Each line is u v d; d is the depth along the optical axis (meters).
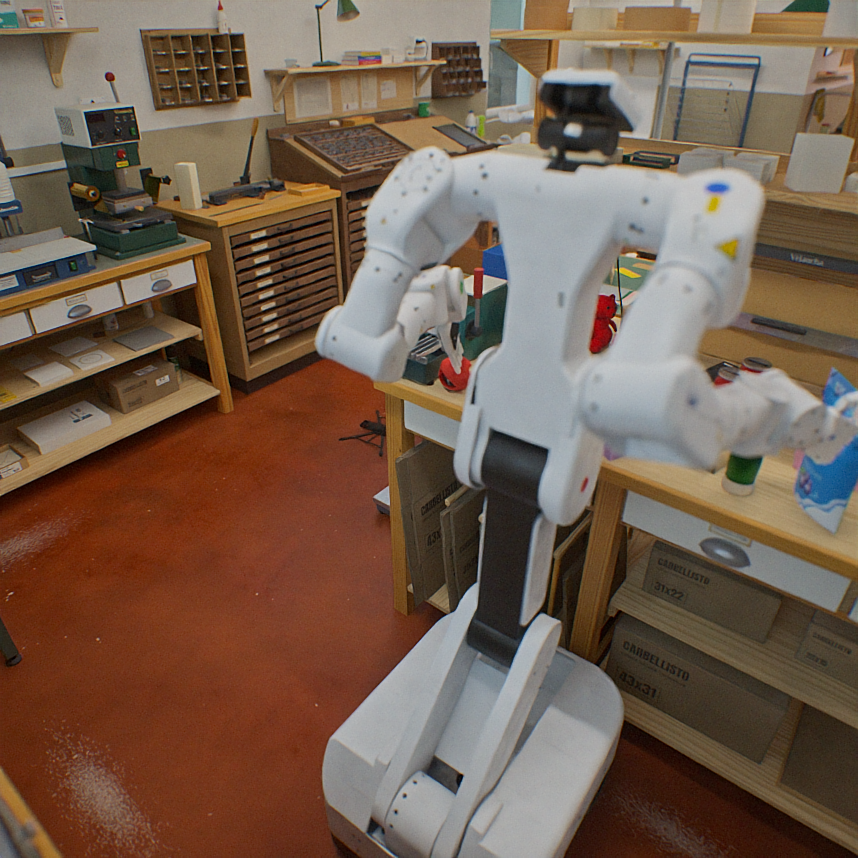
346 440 3.096
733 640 1.535
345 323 1.039
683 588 1.592
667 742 1.638
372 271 1.004
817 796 1.491
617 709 1.449
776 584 1.249
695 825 1.581
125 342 2.939
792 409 0.887
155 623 2.141
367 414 3.302
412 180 0.990
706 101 5.584
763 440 0.883
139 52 2.958
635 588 1.683
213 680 1.953
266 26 3.421
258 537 2.509
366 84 4.086
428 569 2.010
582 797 1.290
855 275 1.541
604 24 1.501
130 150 2.643
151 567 2.366
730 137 5.511
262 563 2.387
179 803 1.633
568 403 0.997
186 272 2.863
